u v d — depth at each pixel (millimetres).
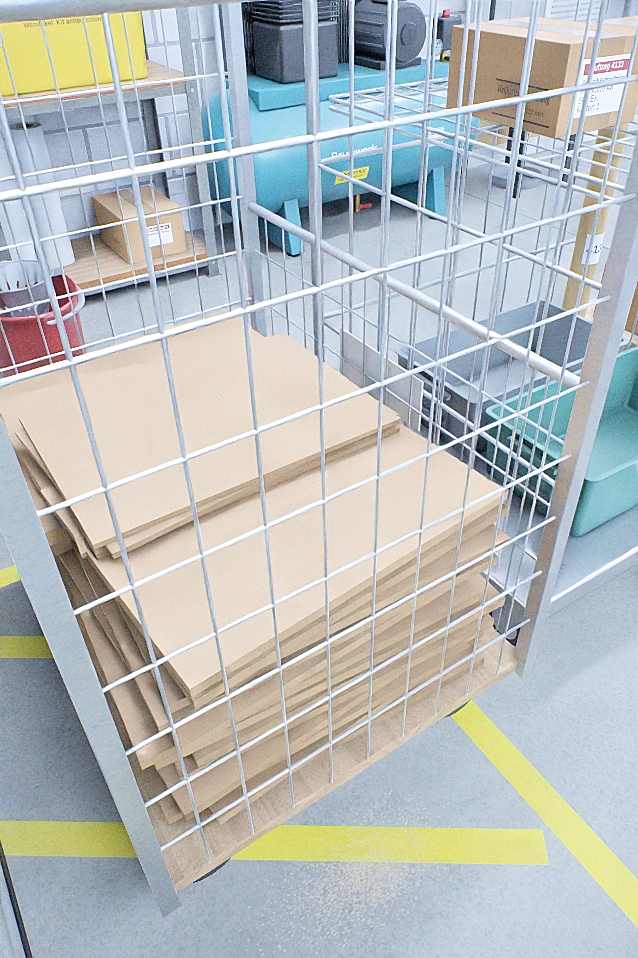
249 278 1401
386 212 504
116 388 1085
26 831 1062
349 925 957
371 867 1014
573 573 1226
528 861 1016
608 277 708
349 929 953
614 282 704
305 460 943
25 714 1218
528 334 1763
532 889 988
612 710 1203
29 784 1120
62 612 514
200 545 572
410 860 1020
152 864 771
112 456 950
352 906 975
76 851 1038
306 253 2811
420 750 1153
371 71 2679
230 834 892
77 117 2555
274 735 883
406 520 875
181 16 2142
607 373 769
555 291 2495
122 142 2682
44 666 1295
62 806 1092
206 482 903
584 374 779
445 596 942
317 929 954
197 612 767
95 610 902
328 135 446
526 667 1091
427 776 1118
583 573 1225
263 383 1088
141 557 834
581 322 1648
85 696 574
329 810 1079
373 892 988
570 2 2848
